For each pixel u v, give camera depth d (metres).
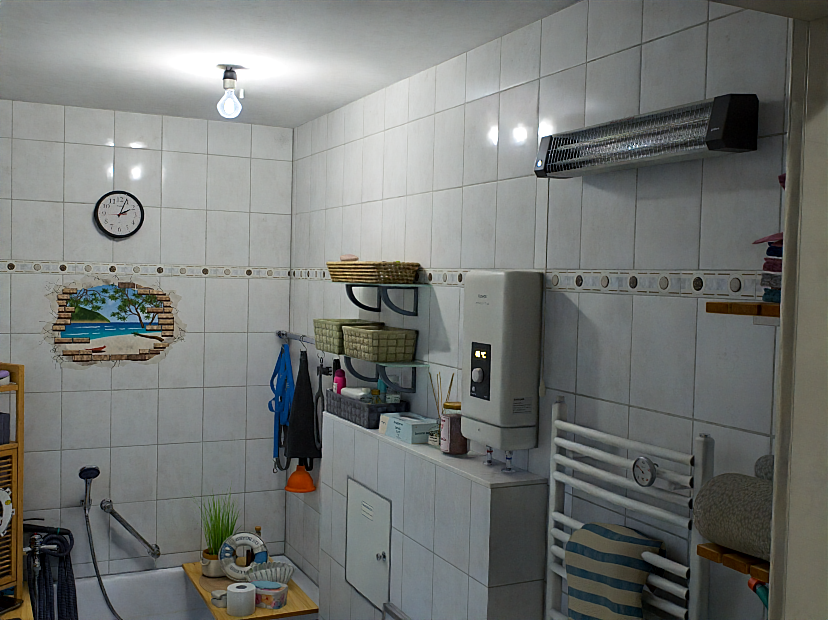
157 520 4.037
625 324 2.039
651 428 1.958
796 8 0.634
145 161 3.944
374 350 2.937
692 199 1.849
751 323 1.705
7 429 3.502
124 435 3.957
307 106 3.681
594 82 2.148
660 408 1.932
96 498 3.918
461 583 2.376
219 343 4.124
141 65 3.018
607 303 2.098
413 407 3.037
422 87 2.990
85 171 3.837
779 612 0.702
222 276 4.116
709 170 1.806
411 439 2.739
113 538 3.957
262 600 3.555
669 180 1.911
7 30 2.613
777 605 0.704
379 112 3.314
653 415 1.952
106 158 3.872
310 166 4.009
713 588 1.789
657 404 1.941
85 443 3.888
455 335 2.771
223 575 3.900
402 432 2.785
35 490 3.808
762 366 1.681
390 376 3.037
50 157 3.775
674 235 1.896
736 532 0.897
